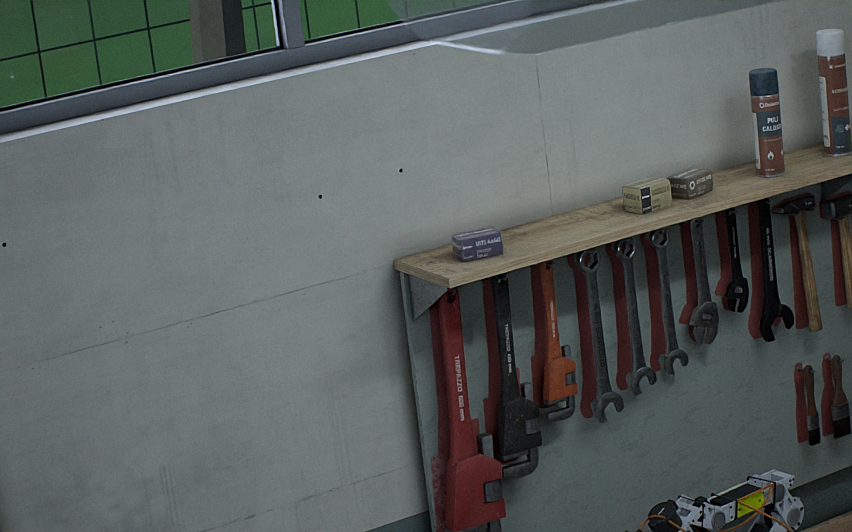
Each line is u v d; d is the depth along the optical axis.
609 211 4.682
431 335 4.550
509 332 4.592
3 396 4.100
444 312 4.499
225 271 4.306
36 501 4.175
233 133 4.261
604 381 4.744
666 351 4.826
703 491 5.028
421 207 4.522
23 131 4.084
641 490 4.928
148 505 4.307
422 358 4.548
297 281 4.397
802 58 5.000
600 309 4.772
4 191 4.028
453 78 4.507
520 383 4.693
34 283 4.093
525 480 4.748
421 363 4.549
